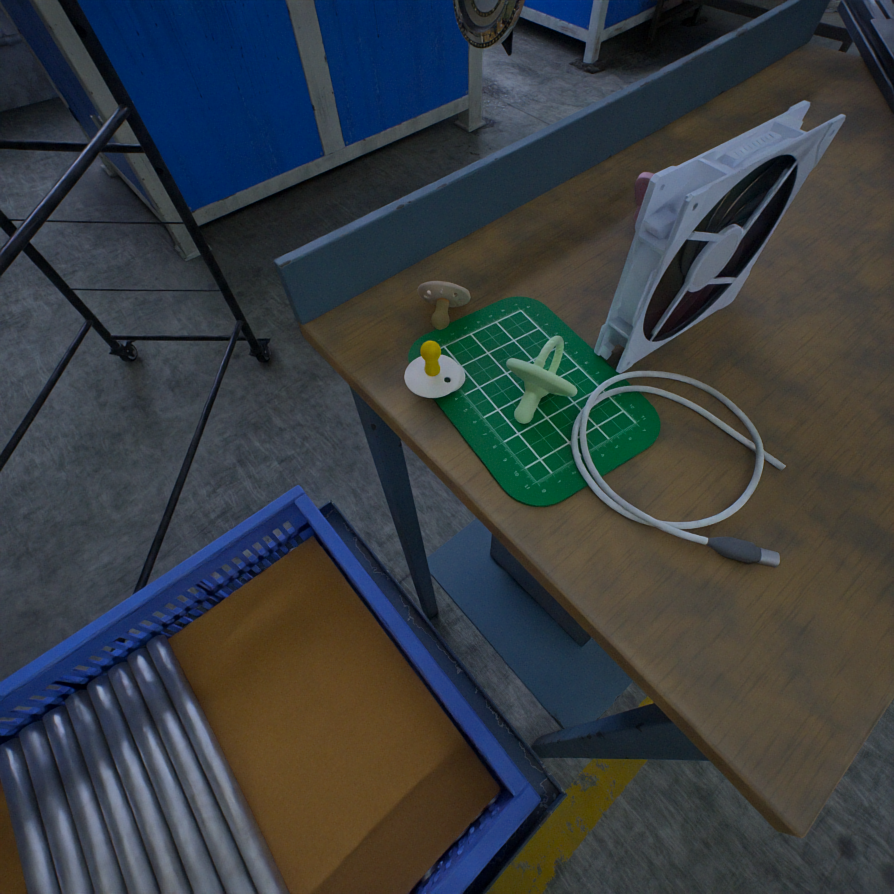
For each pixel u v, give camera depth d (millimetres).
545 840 1000
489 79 2856
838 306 413
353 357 396
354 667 550
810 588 289
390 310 424
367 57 2003
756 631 277
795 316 408
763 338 396
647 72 2840
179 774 487
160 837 462
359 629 572
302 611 585
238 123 1853
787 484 325
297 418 1585
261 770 501
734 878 967
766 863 978
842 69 634
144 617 526
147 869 453
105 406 1632
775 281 431
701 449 342
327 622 577
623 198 505
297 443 1533
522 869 978
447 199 430
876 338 392
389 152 2454
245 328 1554
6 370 1727
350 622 577
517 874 974
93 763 493
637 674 271
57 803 479
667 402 364
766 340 395
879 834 1001
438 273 449
